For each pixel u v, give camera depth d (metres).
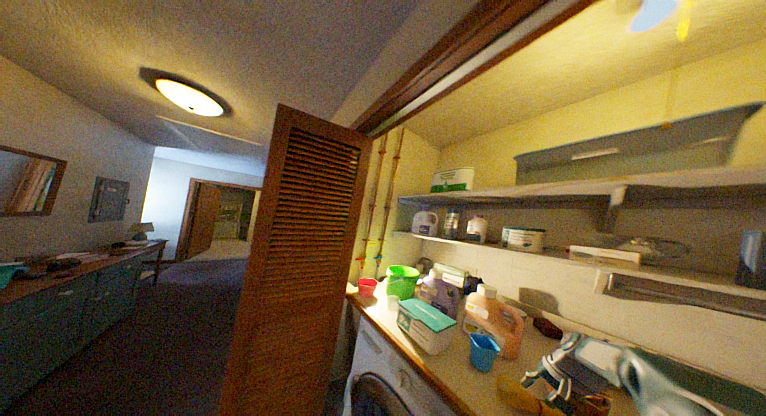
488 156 1.043
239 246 4.075
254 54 0.668
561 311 0.707
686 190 0.453
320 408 0.670
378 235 1.062
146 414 0.743
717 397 0.118
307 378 0.636
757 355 0.431
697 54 0.533
